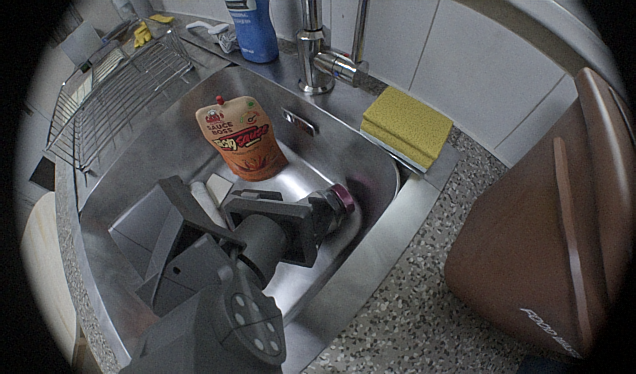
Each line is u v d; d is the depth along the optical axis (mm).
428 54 209
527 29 109
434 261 183
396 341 153
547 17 75
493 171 223
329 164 358
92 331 131
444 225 198
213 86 324
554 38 93
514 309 86
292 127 353
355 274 178
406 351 148
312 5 167
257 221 192
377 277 176
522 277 73
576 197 51
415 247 190
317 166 401
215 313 70
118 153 247
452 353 142
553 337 64
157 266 94
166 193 107
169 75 330
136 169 280
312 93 267
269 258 171
